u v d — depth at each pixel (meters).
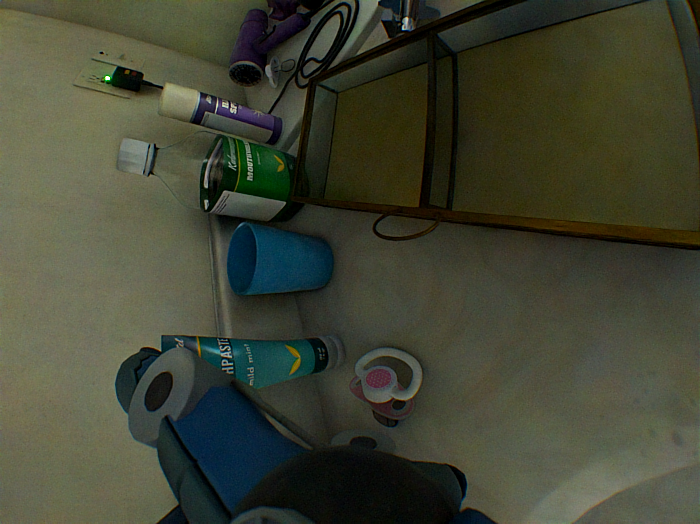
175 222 0.360
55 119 0.369
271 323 0.299
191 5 0.627
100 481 0.143
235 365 0.193
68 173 0.325
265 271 0.237
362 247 0.252
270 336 0.287
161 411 0.055
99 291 0.255
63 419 0.164
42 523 0.100
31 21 0.509
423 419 0.151
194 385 0.057
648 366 0.053
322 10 0.425
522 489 0.077
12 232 0.242
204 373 0.063
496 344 0.128
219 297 0.304
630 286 0.071
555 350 0.096
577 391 0.078
